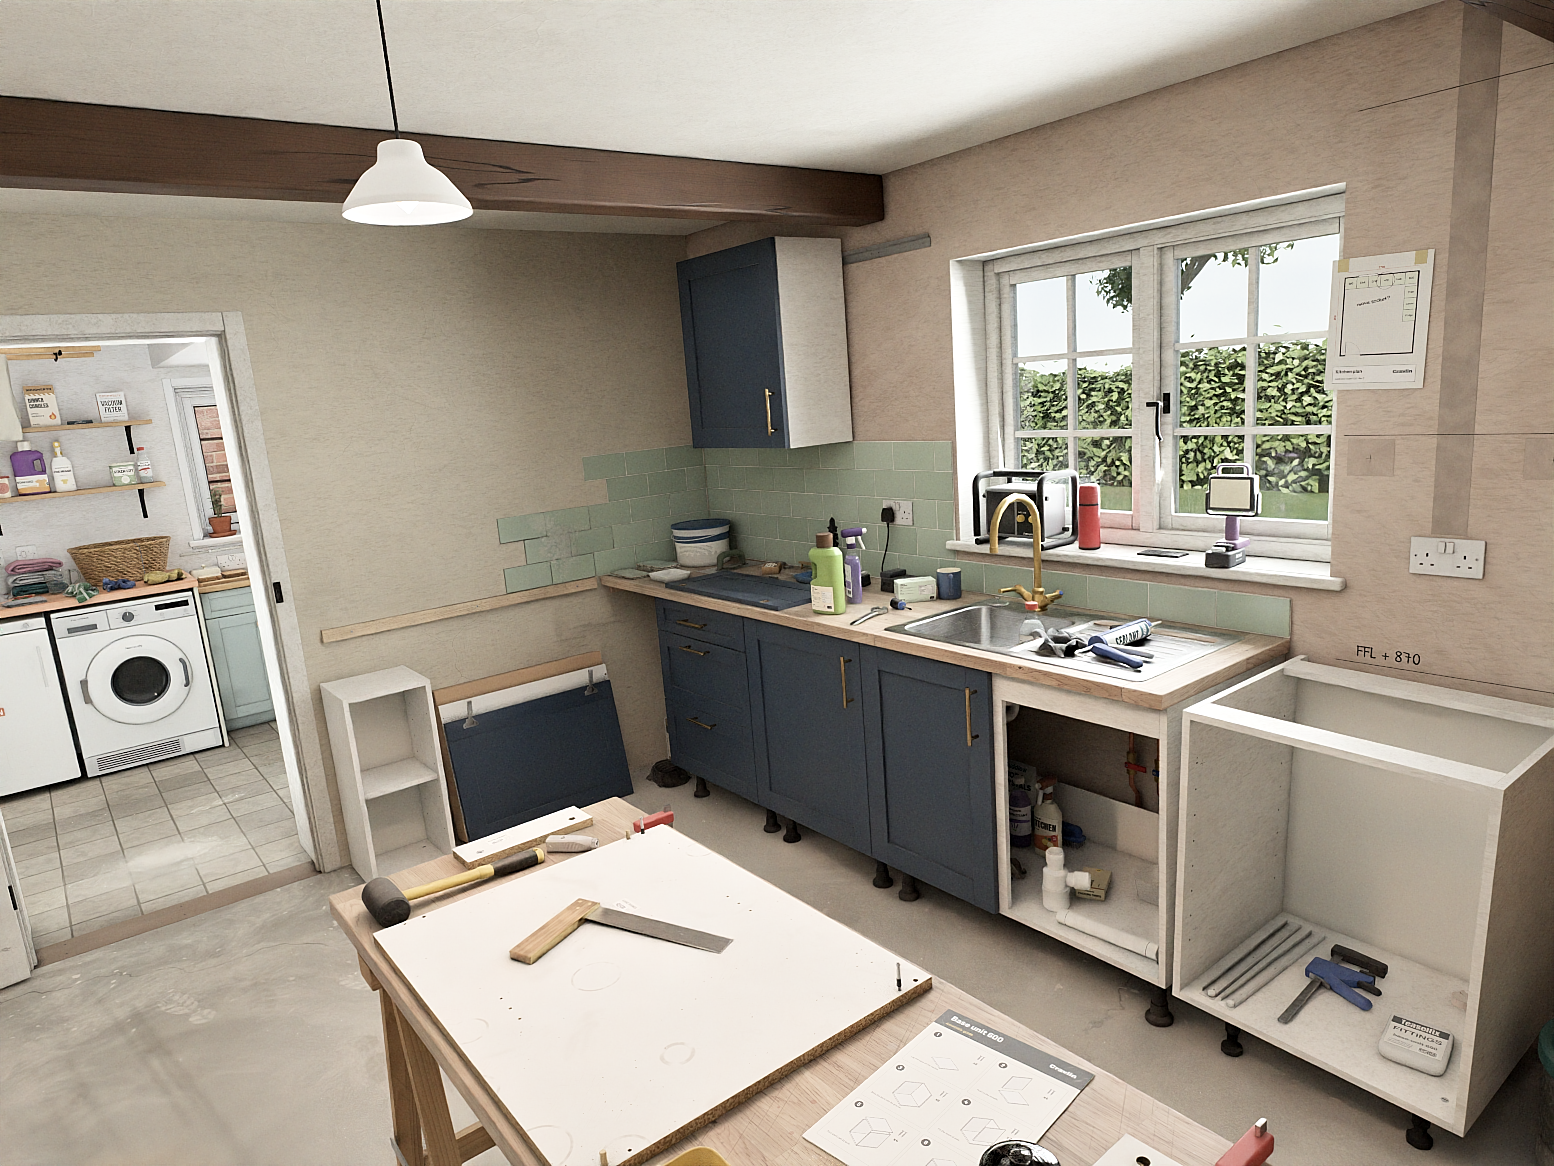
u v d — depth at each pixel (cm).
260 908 345.6
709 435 386.6
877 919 307.5
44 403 497.6
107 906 356.2
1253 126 239.2
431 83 207.1
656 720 452.4
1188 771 221.4
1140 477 298.2
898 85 234.7
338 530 358.2
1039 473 311.9
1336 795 247.1
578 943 154.4
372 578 367.5
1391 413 227.3
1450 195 210.7
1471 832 224.5
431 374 372.0
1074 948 284.1
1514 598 215.2
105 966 315.6
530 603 407.5
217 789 464.0
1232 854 240.9
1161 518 298.1
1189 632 266.4
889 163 319.4
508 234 383.8
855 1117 115.5
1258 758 242.1
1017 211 296.1
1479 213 207.2
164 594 503.3
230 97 205.9
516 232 385.6
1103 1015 254.0
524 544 402.2
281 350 340.0
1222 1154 106.3
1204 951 239.1
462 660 392.5
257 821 422.6
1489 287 208.3
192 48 178.0
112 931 337.5
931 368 334.4
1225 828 236.6
